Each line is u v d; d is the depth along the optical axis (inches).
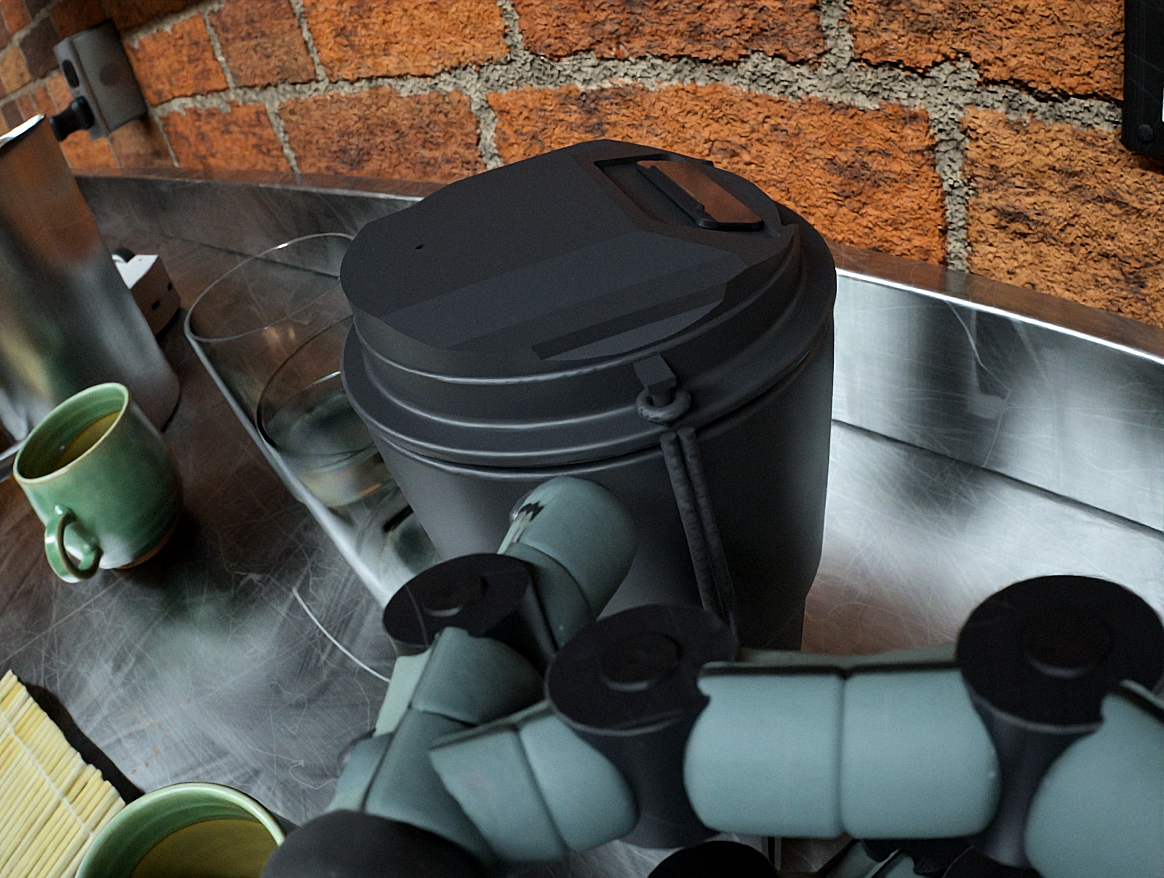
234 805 6.38
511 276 4.73
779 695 2.21
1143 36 5.86
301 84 17.05
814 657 2.44
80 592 13.00
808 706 2.15
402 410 5.10
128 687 11.00
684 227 4.92
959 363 9.78
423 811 2.20
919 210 9.69
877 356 10.70
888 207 9.99
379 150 16.81
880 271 10.01
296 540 12.79
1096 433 8.81
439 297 4.72
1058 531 9.44
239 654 11.12
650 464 4.61
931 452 11.12
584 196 5.38
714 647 2.49
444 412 4.88
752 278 4.56
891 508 10.54
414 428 4.93
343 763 2.66
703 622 2.62
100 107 22.40
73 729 10.50
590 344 4.41
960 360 9.74
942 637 8.83
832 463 11.44
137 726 10.37
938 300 9.43
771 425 4.85
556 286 4.66
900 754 1.98
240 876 7.48
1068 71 7.03
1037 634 1.99
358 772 2.40
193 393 17.49
